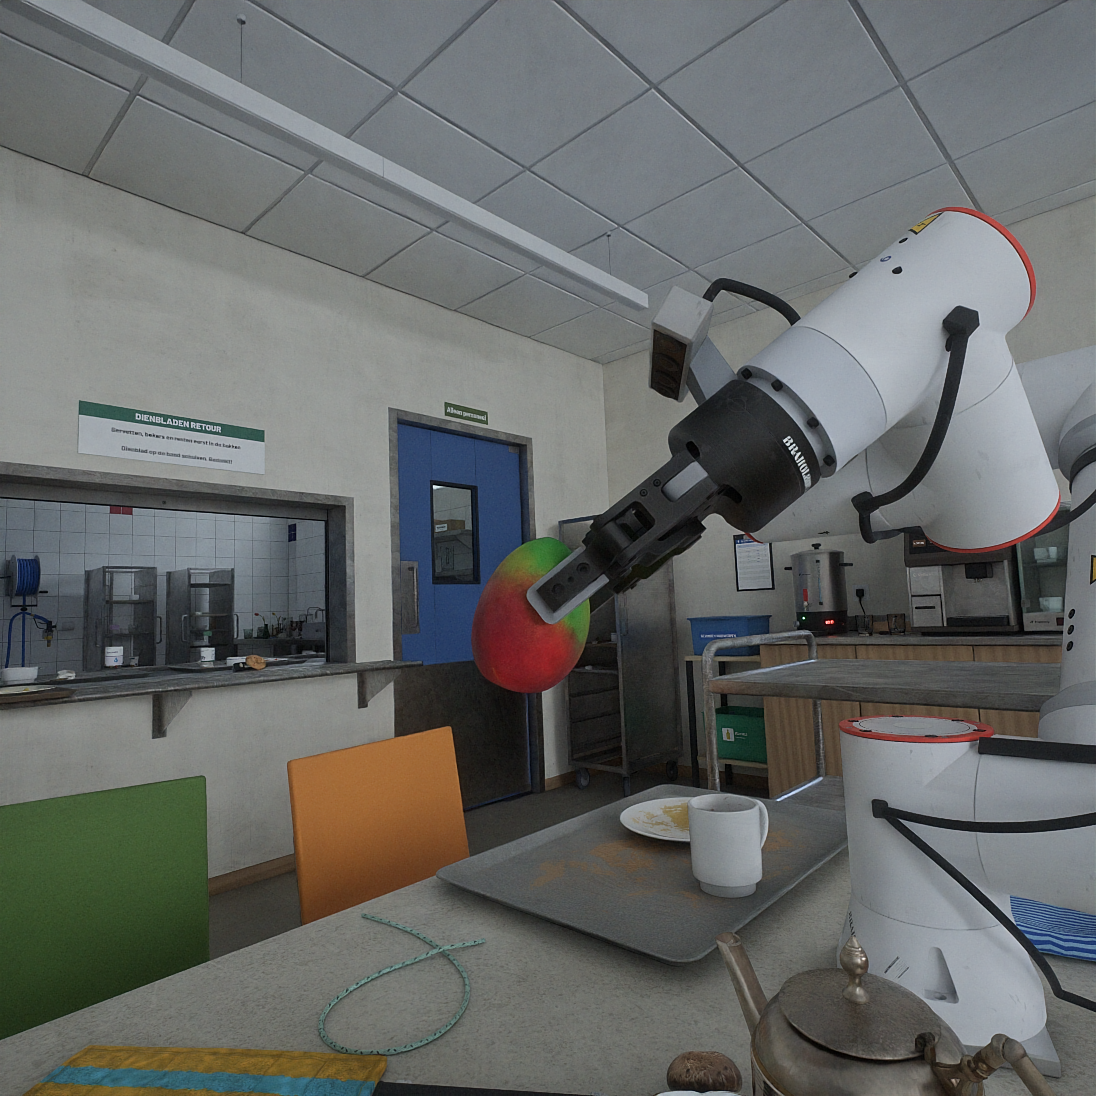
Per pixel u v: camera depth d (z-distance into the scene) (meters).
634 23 2.069
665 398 4.590
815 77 2.312
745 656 3.740
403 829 1.370
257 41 2.079
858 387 0.354
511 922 0.754
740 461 0.354
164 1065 0.522
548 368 4.541
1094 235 3.072
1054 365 0.687
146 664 6.467
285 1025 0.579
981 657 2.765
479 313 4.029
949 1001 0.508
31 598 6.295
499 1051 0.533
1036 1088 0.285
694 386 0.400
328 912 1.207
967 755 0.529
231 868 2.832
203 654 3.131
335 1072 0.506
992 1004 0.502
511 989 0.620
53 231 2.583
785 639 1.829
